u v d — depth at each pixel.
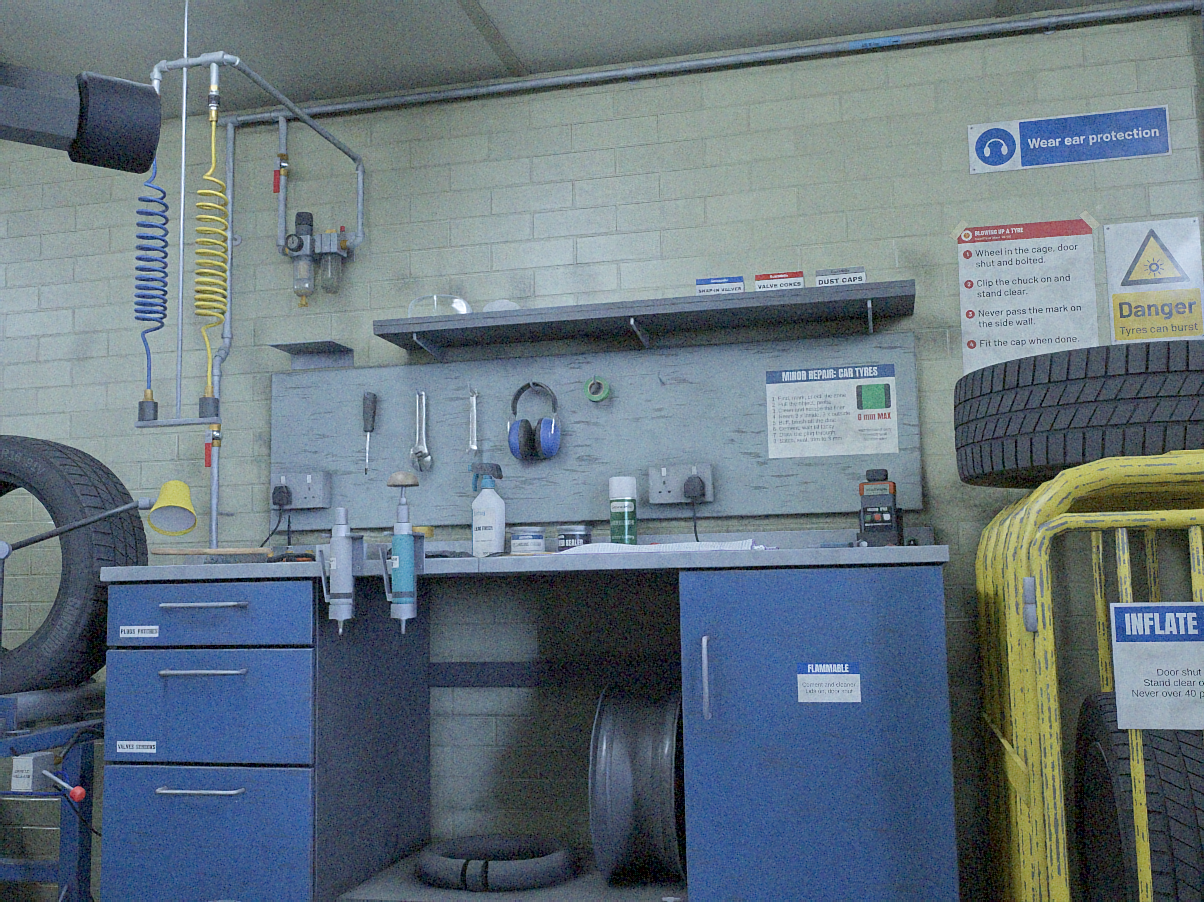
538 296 3.021
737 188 2.929
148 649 2.597
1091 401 2.000
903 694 2.099
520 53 2.969
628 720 2.443
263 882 2.343
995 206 2.780
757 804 2.138
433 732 2.966
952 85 2.832
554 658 2.913
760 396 2.844
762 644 2.165
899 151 2.846
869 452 2.770
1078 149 2.747
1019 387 2.095
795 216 2.888
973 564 2.708
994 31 2.780
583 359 2.957
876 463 2.764
